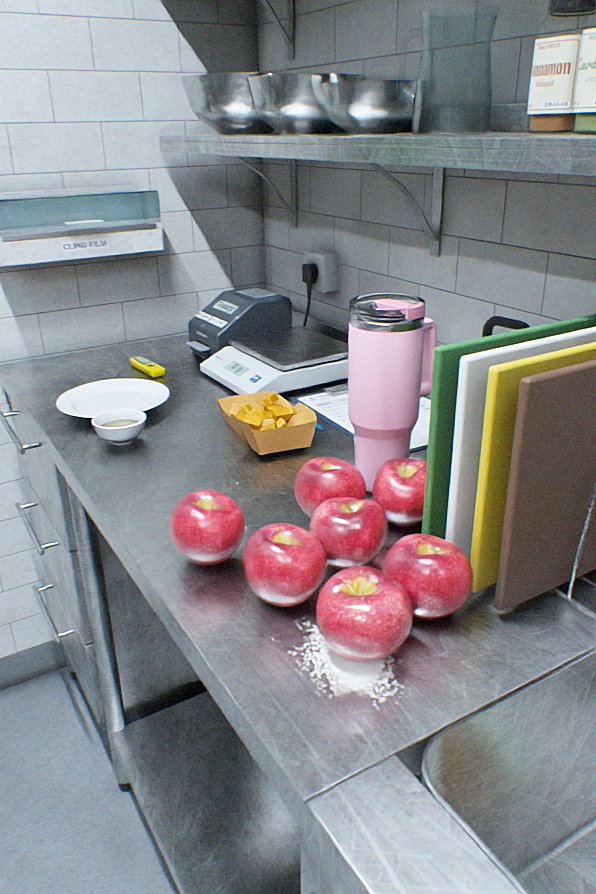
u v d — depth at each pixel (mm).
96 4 1488
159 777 1436
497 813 711
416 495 891
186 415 1316
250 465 1117
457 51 1171
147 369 1523
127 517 975
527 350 751
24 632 1911
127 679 1554
